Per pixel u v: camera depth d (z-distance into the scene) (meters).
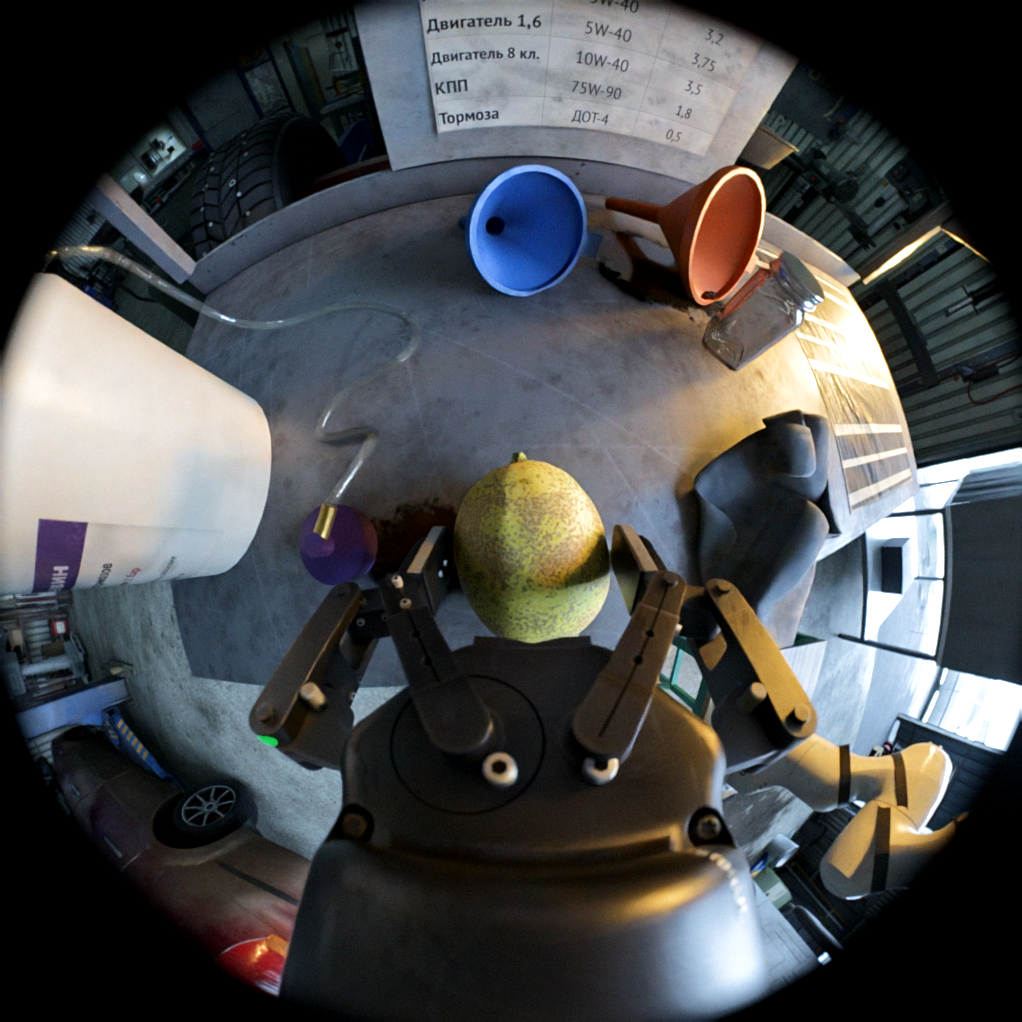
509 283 0.186
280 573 0.170
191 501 0.100
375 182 0.156
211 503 0.115
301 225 0.170
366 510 0.177
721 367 0.200
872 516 0.207
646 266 0.204
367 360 0.184
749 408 0.199
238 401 0.138
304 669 0.057
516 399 0.187
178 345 1.036
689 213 0.118
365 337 0.185
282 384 0.179
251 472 0.147
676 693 0.890
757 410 0.200
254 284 0.184
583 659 0.065
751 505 0.190
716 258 0.189
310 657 0.061
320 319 0.184
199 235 0.131
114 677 0.735
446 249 0.195
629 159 0.155
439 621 0.175
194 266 0.128
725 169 0.081
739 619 0.067
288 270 0.187
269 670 0.163
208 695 0.919
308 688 0.053
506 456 0.184
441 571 0.115
